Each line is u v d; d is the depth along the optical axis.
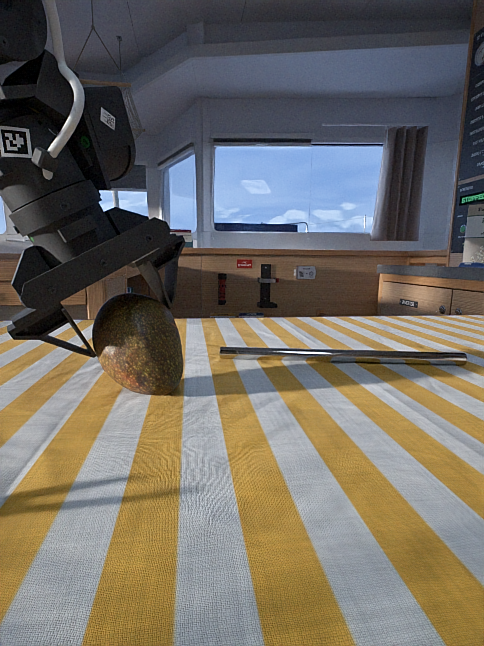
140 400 0.292
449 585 0.128
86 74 2.186
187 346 0.473
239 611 0.118
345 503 0.171
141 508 0.166
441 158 2.115
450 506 0.169
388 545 0.146
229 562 0.137
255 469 0.198
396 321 0.685
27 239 2.751
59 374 0.355
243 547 0.144
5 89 0.209
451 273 1.094
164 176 2.780
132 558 0.138
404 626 0.114
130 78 2.135
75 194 0.251
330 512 0.164
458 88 1.965
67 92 0.241
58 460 0.204
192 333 0.556
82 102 0.224
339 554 0.141
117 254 0.259
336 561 0.138
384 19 1.616
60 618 0.115
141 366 0.280
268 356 0.406
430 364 0.400
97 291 0.927
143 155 2.767
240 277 2.108
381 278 1.510
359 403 0.290
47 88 0.231
